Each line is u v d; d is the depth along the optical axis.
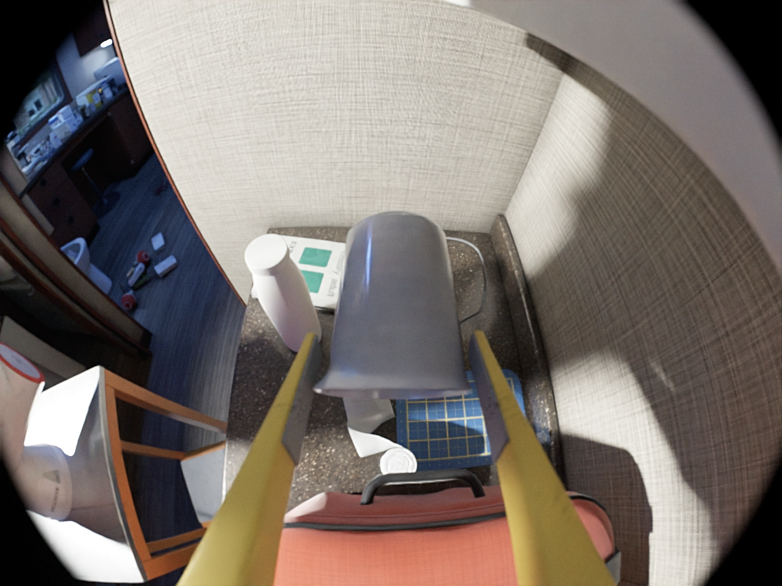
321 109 0.329
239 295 0.721
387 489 0.316
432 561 0.116
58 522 0.178
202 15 0.183
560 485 0.056
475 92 0.310
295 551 0.115
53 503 0.174
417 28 0.238
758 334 0.086
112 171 1.981
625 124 0.194
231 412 0.345
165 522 0.875
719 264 0.120
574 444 0.283
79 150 1.513
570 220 0.313
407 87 0.308
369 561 0.115
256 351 0.393
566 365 0.322
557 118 0.306
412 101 0.325
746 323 0.097
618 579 0.098
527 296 0.413
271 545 0.053
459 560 0.116
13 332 0.491
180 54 0.218
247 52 0.243
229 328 1.432
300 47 0.250
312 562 0.111
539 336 0.380
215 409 1.213
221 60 0.243
